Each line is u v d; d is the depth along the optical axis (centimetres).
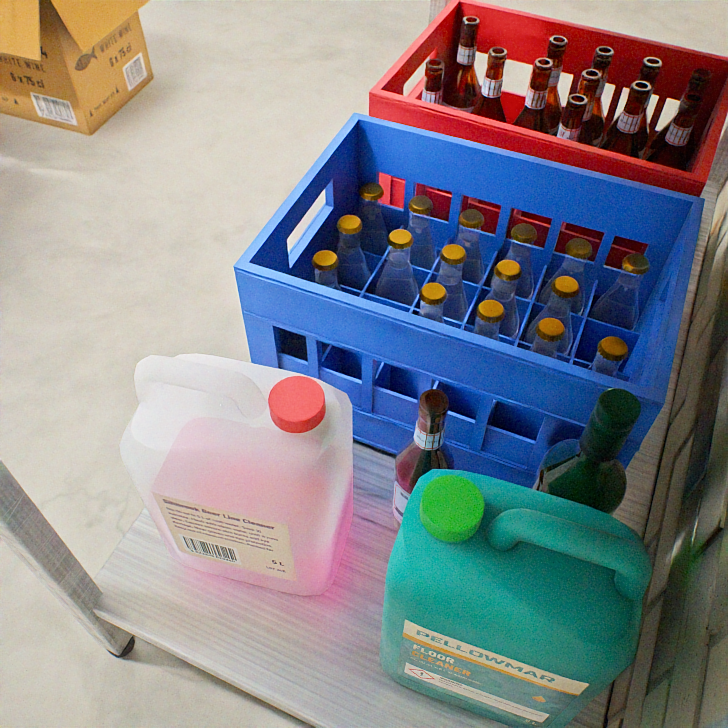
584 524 53.4
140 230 133.5
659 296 78.3
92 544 94.1
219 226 134.3
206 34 180.8
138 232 133.1
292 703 67.6
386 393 76.0
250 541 64.7
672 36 181.2
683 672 59.6
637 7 191.1
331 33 181.4
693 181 79.2
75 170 145.0
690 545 71.3
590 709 67.4
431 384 71.6
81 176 143.7
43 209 137.2
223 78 167.5
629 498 81.4
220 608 73.3
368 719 66.8
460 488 51.2
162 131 153.8
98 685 83.1
